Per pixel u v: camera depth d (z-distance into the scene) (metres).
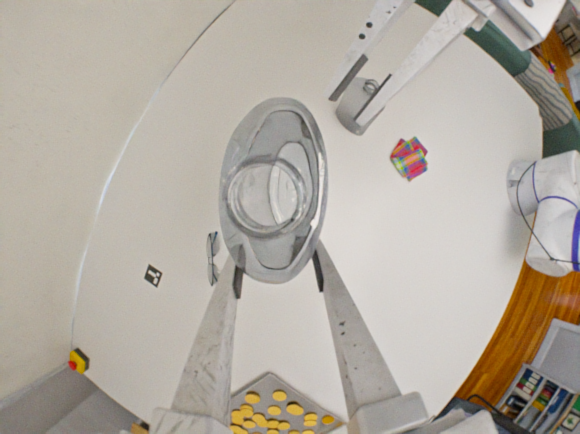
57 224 0.399
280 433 0.521
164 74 0.560
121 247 0.549
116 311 0.539
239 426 0.517
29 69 0.168
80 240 0.510
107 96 0.406
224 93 0.573
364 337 0.072
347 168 0.564
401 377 0.536
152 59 0.478
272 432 0.512
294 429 0.523
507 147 0.575
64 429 0.429
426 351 0.540
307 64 0.579
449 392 0.530
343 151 0.566
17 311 0.267
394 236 0.557
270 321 0.544
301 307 0.547
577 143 0.589
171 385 0.529
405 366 0.538
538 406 0.695
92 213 0.533
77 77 0.292
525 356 1.229
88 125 0.395
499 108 0.583
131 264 0.548
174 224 0.554
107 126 0.461
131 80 0.455
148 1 0.327
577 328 0.823
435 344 0.541
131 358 0.531
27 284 0.313
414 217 0.560
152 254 0.550
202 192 0.559
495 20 0.061
